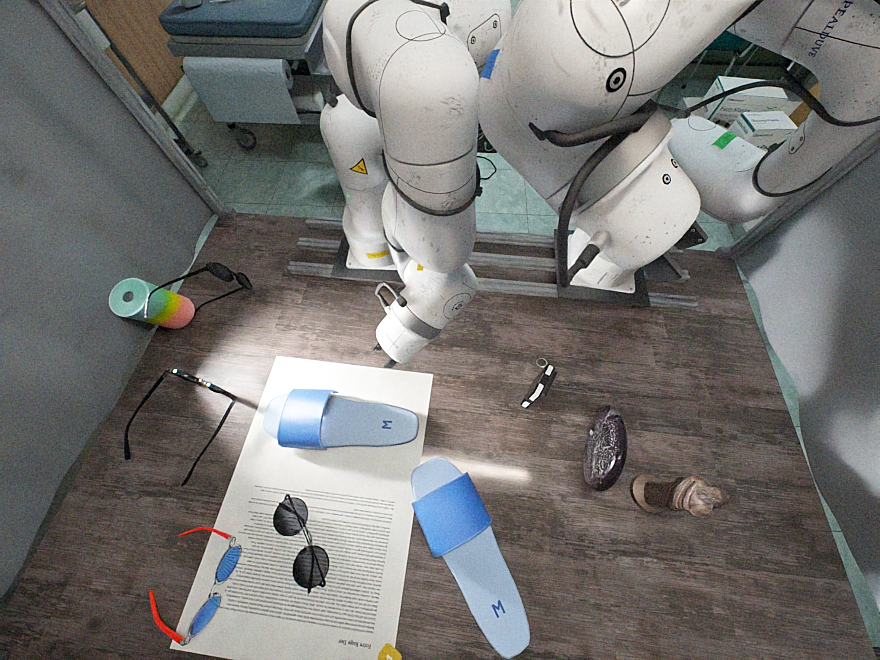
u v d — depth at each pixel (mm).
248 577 445
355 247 599
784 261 592
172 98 2308
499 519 476
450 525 427
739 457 513
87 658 408
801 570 448
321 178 2046
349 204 535
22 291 432
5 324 420
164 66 2233
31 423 449
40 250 435
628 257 205
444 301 390
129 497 488
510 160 212
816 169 292
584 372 575
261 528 471
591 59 125
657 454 515
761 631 419
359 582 443
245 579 444
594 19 119
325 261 683
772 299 610
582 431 531
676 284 658
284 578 445
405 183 258
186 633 419
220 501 486
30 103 414
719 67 2472
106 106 507
